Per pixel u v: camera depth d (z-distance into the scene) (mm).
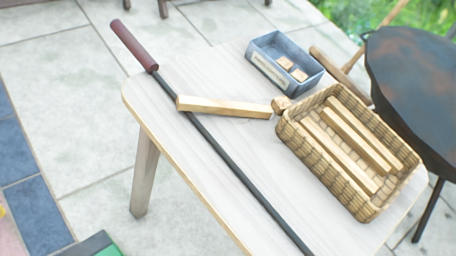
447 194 1233
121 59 1206
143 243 851
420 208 1156
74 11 1297
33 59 1106
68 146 954
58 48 1163
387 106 827
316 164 547
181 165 509
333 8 2890
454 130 765
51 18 1243
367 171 590
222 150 531
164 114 556
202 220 929
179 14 1448
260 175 534
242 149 555
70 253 785
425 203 1176
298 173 555
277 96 651
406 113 798
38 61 1106
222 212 481
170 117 556
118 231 852
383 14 4247
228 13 1546
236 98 619
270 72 659
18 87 1025
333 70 1299
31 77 1060
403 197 583
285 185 535
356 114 651
